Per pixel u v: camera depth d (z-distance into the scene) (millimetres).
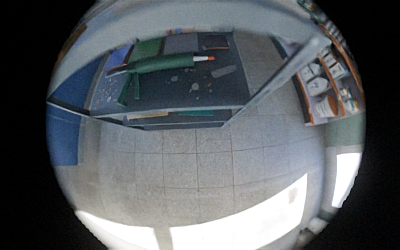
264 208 687
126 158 810
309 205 630
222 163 810
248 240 585
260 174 777
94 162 775
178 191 747
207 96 308
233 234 622
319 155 787
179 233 627
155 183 760
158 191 743
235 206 708
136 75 293
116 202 676
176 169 797
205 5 53
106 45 66
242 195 734
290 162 792
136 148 837
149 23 61
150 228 624
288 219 618
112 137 858
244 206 705
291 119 903
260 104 944
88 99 937
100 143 837
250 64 1075
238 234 618
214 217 684
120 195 705
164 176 779
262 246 535
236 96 308
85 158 777
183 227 650
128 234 562
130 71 287
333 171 597
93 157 790
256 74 1038
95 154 801
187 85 318
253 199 719
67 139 562
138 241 545
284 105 943
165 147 844
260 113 920
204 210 703
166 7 50
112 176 753
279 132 870
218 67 337
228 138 863
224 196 736
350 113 403
